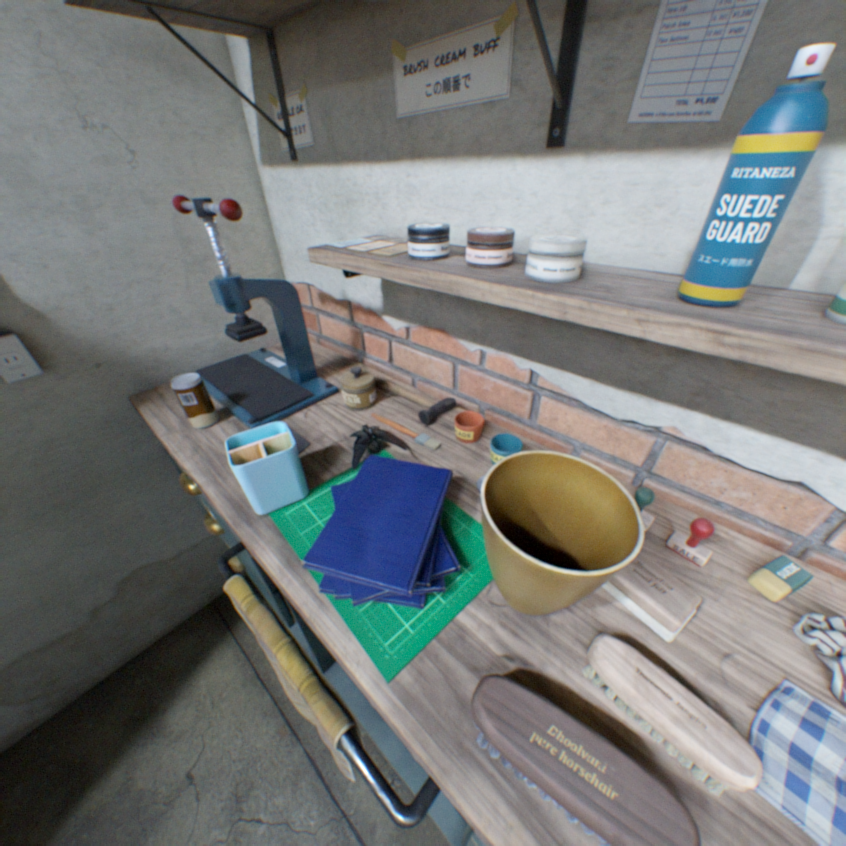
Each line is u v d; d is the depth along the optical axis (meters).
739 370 0.434
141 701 1.084
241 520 0.540
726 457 0.491
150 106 0.730
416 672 0.373
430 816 0.816
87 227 0.730
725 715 0.337
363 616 0.417
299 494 0.555
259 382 0.839
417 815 0.345
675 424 0.510
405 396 0.788
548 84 0.433
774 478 0.469
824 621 0.386
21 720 1.003
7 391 0.737
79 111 0.666
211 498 0.578
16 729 1.002
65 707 1.077
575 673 0.368
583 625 0.405
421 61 0.519
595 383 0.563
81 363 0.804
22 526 0.839
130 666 1.161
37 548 0.877
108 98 0.685
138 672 1.147
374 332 0.911
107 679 1.133
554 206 0.489
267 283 0.694
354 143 0.669
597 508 0.392
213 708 1.065
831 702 0.343
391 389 0.813
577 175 0.455
